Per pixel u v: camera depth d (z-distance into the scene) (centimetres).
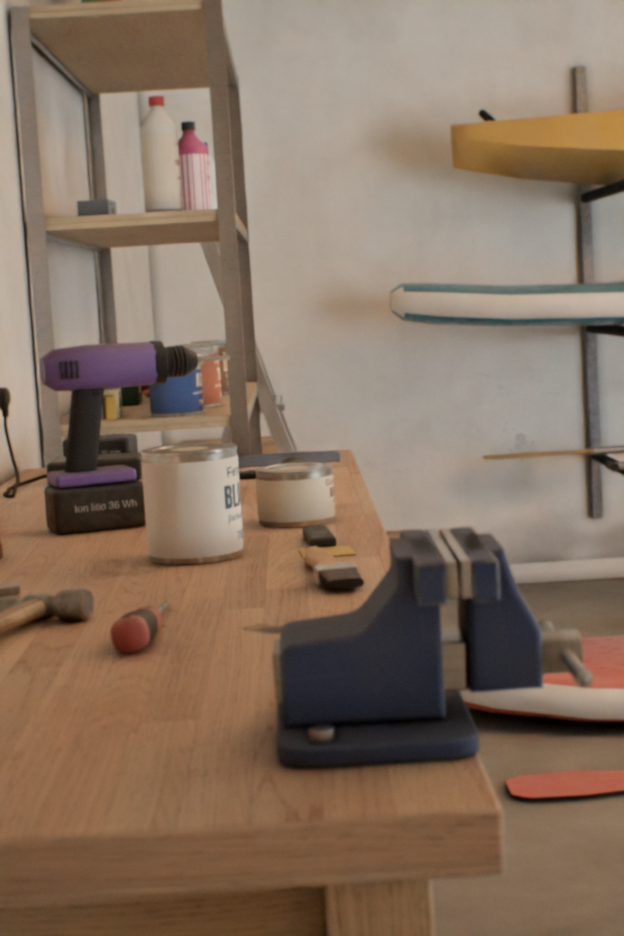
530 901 305.6
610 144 537.8
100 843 89.7
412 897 94.5
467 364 617.4
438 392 618.4
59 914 98.9
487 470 622.0
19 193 316.7
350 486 241.7
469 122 607.5
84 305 407.7
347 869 90.1
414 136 607.8
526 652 103.4
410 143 608.1
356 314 614.8
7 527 218.8
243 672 126.1
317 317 614.7
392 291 564.7
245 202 436.4
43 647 139.8
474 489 622.7
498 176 609.9
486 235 612.2
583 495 623.6
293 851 89.9
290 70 604.5
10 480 279.2
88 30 331.7
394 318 615.1
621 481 623.2
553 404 619.6
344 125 607.0
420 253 612.6
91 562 184.6
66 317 373.2
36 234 318.3
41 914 98.9
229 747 105.3
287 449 463.3
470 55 604.9
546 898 306.6
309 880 90.1
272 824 89.9
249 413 350.3
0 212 293.9
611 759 392.2
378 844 90.0
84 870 89.9
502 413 619.7
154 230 346.9
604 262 614.0
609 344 617.4
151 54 368.9
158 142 321.7
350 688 103.3
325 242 611.6
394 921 94.6
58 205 371.2
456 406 619.1
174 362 212.5
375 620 103.0
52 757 105.4
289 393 617.7
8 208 302.8
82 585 169.8
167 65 387.5
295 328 615.0
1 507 241.5
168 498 178.2
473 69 605.4
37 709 118.3
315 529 190.6
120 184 518.8
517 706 416.9
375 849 90.0
